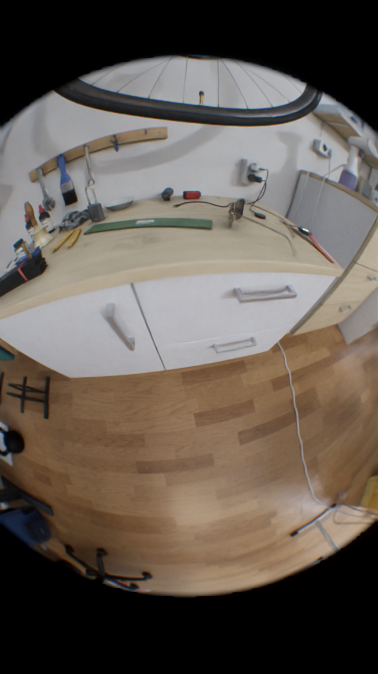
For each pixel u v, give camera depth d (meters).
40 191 0.257
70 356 0.389
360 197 0.143
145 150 0.282
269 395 0.628
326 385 0.620
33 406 0.531
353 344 0.749
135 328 0.322
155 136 0.231
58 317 0.239
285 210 0.525
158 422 0.576
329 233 0.353
